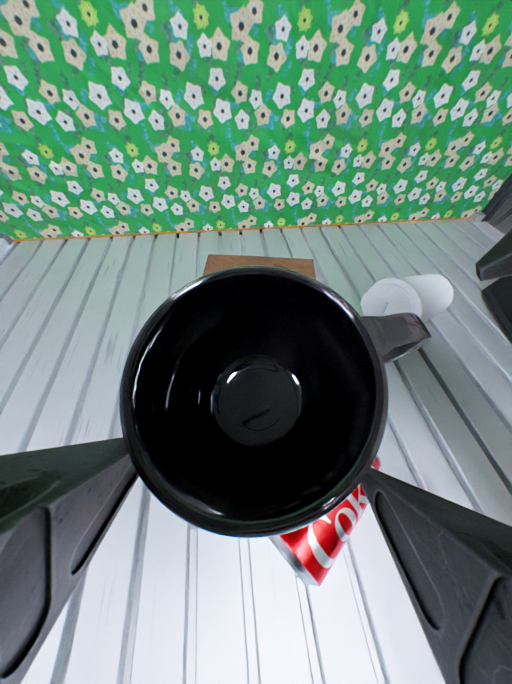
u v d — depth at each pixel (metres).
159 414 0.090
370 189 0.530
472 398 0.322
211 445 0.127
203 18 0.322
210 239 0.542
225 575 0.215
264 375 0.149
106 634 0.194
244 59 0.355
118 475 0.064
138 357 0.078
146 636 0.193
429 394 0.324
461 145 0.482
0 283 0.442
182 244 0.528
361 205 0.557
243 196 0.509
